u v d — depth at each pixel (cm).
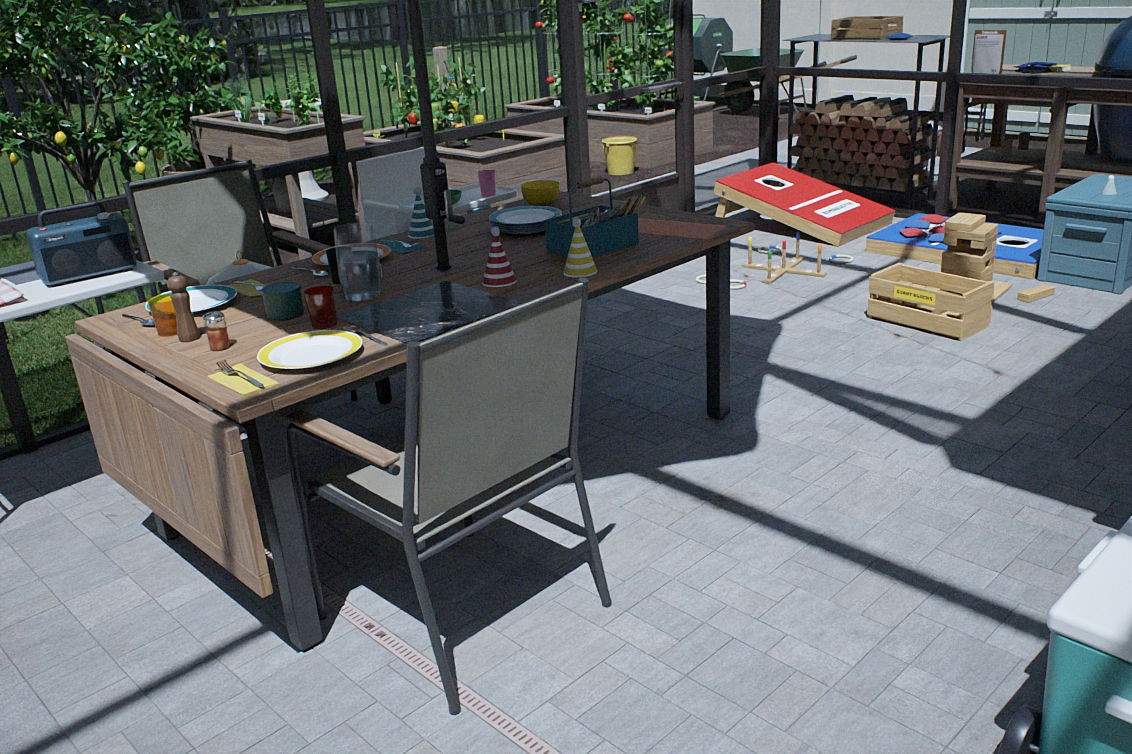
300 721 235.8
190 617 276.8
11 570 305.0
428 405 210.0
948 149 580.3
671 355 432.9
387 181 421.9
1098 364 396.6
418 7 284.8
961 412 364.8
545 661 250.6
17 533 325.7
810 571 279.0
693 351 435.5
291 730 233.2
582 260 297.9
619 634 258.4
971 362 406.0
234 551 242.2
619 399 393.6
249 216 414.3
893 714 225.9
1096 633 180.9
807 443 349.6
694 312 481.8
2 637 273.6
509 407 230.8
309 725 234.3
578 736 225.6
